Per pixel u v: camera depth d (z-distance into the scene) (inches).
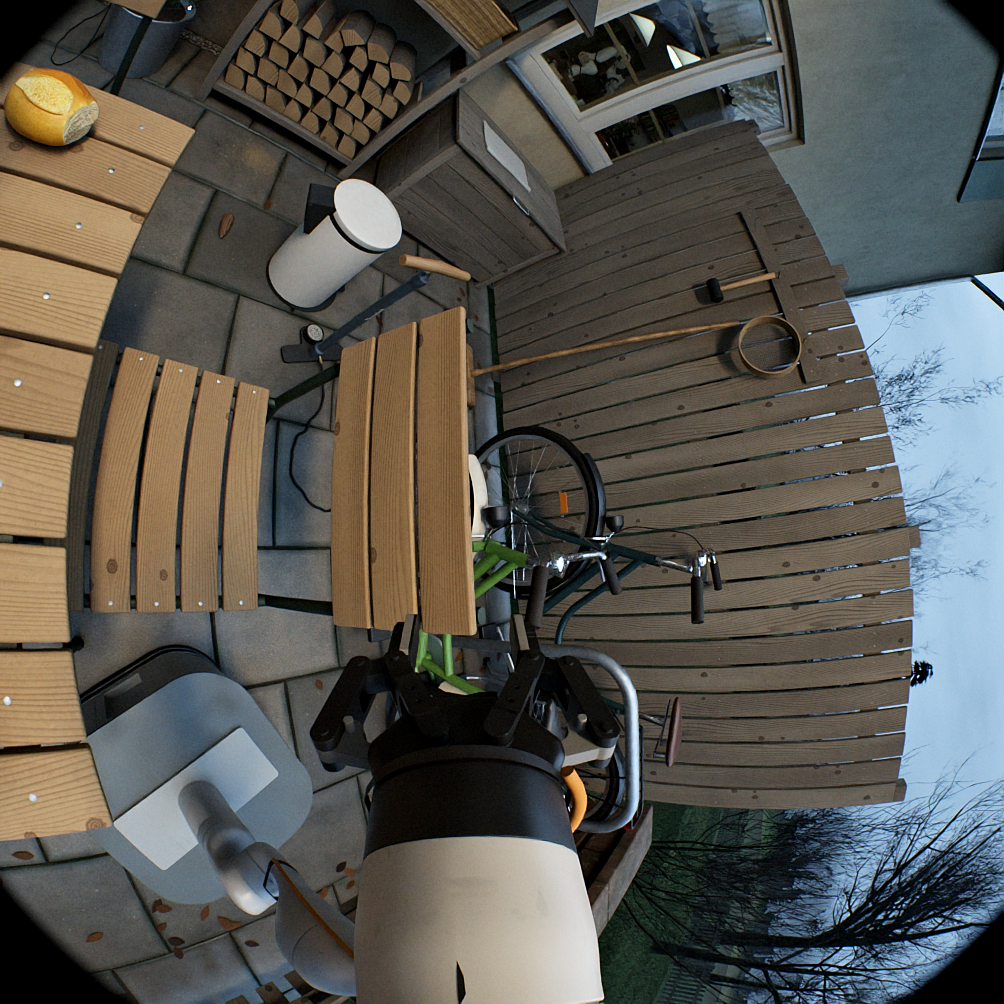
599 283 71.83
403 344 21.20
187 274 33.98
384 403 20.93
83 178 7.61
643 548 62.82
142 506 17.90
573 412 72.63
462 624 17.08
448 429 19.05
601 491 53.39
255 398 25.65
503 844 3.32
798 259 50.60
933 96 30.33
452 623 17.27
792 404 51.26
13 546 6.46
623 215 69.87
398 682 6.67
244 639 35.68
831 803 38.10
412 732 5.82
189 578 19.82
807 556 48.18
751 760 47.40
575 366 73.31
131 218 9.93
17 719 5.09
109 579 15.38
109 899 12.47
